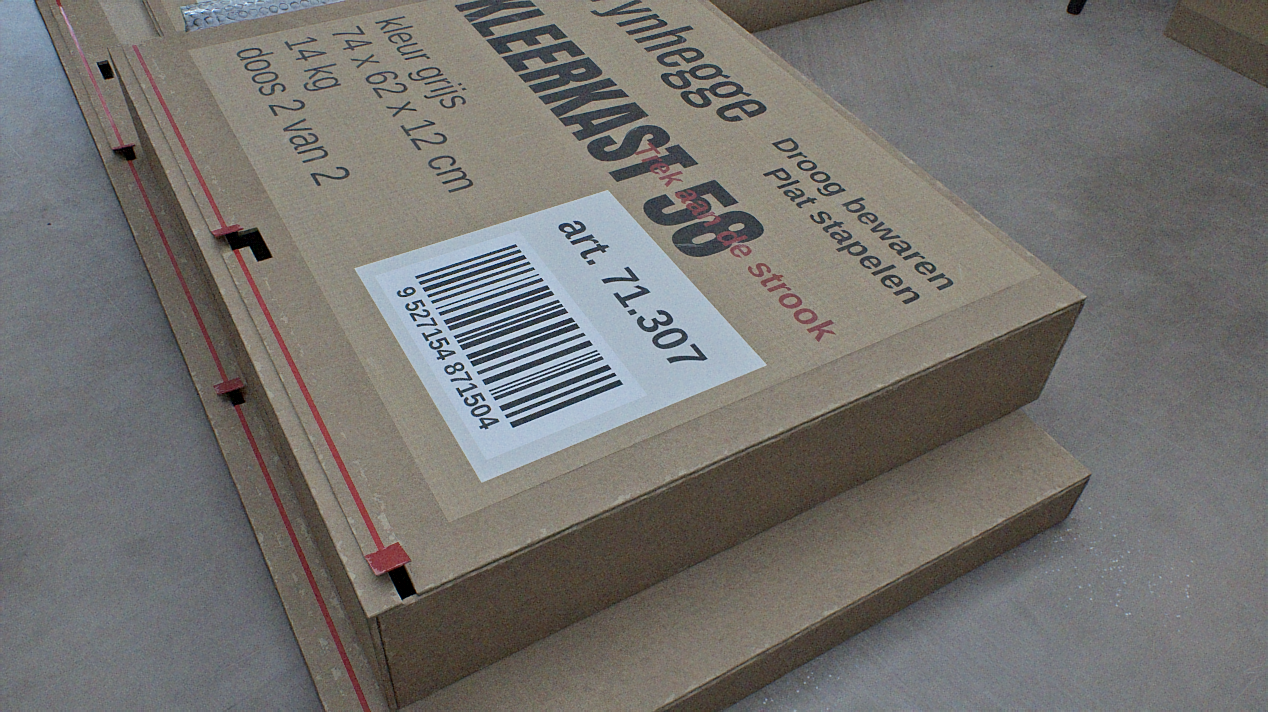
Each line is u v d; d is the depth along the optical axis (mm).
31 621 819
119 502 900
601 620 767
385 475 696
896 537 831
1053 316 845
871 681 812
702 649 754
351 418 730
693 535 770
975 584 878
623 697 726
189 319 967
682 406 751
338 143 962
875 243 893
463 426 729
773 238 892
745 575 799
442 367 768
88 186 1206
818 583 797
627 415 742
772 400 759
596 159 963
